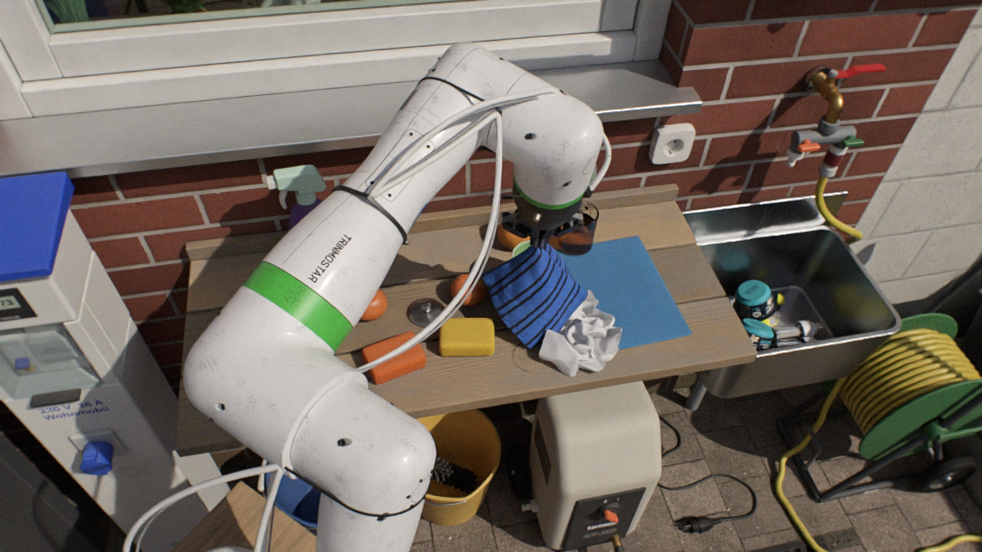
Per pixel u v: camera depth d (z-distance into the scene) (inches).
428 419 75.00
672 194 59.69
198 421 45.17
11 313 42.03
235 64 48.89
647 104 51.01
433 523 75.53
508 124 32.83
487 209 56.89
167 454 57.17
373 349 47.58
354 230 30.17
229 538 47.69
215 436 44.53
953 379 66.88
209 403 27.93
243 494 49.75
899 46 53.95
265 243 54.19
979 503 78.41
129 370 51.21
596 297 53.02
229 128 47.53
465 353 48.67
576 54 53.15
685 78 52.02
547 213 37.56
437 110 32.31
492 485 78.73
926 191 68.34
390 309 51.66
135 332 53.55
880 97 57.59
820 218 67.09
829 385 77.44
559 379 48.25
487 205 57.45
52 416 50.26
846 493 78.55
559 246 56.42
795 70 53.61
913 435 72.18
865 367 71.38
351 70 50.22
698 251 56.61
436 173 32.53
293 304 28.68
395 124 32.58
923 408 67.28
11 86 45.75
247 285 29.44
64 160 44.87
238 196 51.49
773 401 87.14
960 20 53.25
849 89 56.22
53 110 47.62
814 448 83.10
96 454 51.71
